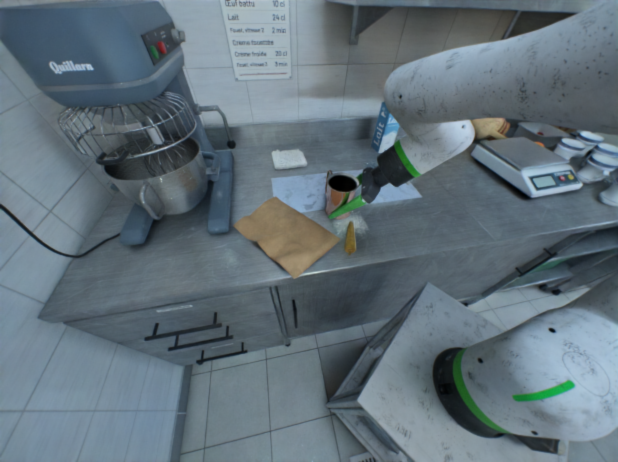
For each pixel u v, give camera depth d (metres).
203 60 0.727
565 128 1.043
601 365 0.267
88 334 0.594
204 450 0.940
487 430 0.379
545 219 0.692
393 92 0.388
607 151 0.835
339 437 0.977
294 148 0.969
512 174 0.788
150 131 0.480
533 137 0.998
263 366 1.158
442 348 0.503
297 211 0.690
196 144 0.587
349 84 0.873
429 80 0.318
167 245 0.595
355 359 1.188
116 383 0.663
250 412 1.030
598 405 0.245
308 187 0.778
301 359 1.184
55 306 0.475
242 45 0.716
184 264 0.555
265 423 1.005
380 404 0.432
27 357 0.449
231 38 0.698
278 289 0.639
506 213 0.708
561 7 0.559
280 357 1.188
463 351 0.423
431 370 0.473
